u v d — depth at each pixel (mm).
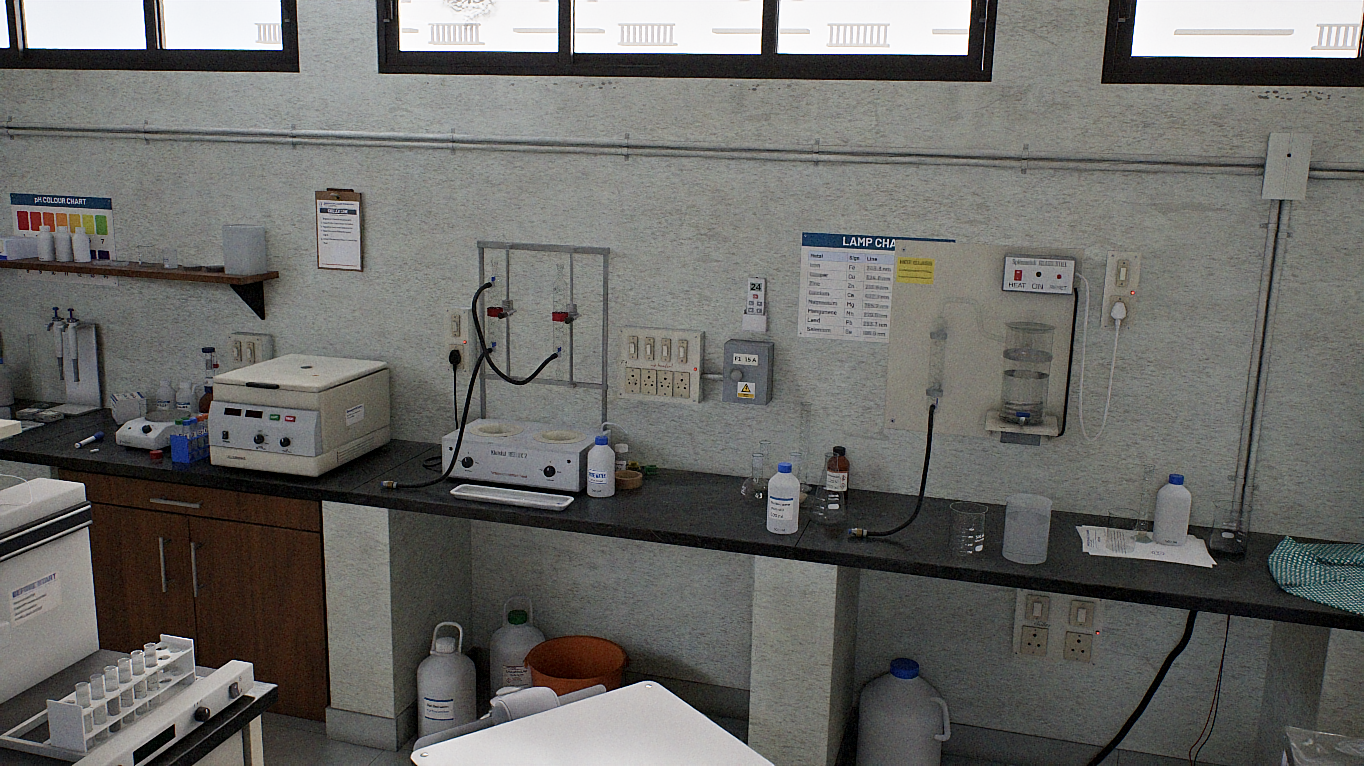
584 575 3640
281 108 3611
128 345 3956
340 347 3723
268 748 3346
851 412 3295
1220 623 3126
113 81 3763
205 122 3697
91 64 3778
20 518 1790
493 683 3575
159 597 3502
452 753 1700
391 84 3491
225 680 1827
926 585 3335
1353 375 2915
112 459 3432
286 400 3280
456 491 3168
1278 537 3014
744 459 3414
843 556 2823
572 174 3387
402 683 3363
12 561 1782
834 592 2881
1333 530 3000
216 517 3382
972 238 3107
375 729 3347
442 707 3327
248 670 1877
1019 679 3314
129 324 3937
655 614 3598
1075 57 2948
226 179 3717
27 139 3903
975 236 3104
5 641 1461
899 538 2933
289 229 3689
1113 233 3006
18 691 1814
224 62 3639
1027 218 3058
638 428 3489
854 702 3470
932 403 3082
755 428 3385
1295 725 2785
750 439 3396
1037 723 3325
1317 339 2921
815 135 3169
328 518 3260
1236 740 3177
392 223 3583
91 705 1642
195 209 3772
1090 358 3084
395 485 3222
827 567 2873
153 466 3374
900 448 3277
